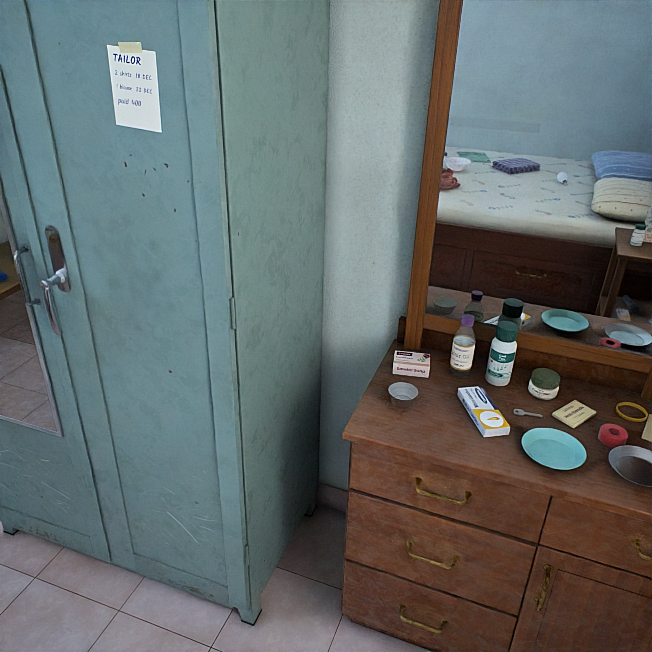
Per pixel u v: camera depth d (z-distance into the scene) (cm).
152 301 128.0
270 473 162.7
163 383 138.5
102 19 102.6
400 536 146.5
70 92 111.5
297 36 125.5
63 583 186.9
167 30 99.3
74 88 110.8
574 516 125.5
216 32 98.5
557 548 131.0
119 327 135.2
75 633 173.1
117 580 188.0
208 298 121.6
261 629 175.1
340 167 156.2
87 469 163.2
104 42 104.4
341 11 139.0
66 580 187.8
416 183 151.0
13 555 195.4
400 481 138.3
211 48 97.8
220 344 126.1
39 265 133.8
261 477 156.9
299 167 139.9
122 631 173.8
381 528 147.6
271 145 124.1
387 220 158.2
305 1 125.9
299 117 134.4
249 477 149.0
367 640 172.9
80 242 127.6
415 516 141.7
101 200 120.4
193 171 109.2
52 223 127.3
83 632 173.4
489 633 150.8
